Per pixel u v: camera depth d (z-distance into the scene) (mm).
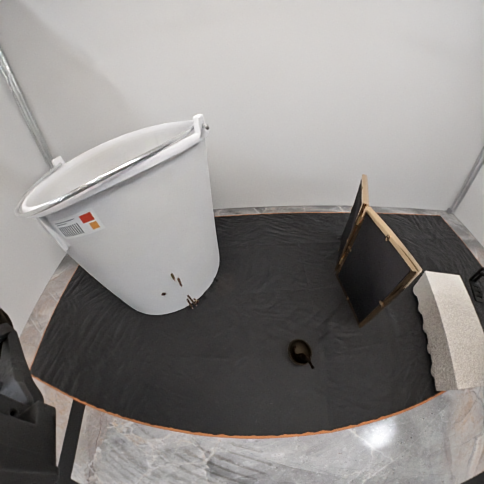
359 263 286
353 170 462
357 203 318
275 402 229
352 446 163
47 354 264
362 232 267
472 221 416
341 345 278
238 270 409
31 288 348
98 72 259
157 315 343
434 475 96
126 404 223
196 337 311
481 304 255
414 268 168
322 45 243
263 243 459
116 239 182
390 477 116
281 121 383
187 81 311
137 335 313
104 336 308
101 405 214
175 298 314
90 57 227
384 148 400
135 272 230
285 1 182
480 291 273
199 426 207
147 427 201
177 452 177
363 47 228
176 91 326
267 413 219
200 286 348
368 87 294
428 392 184
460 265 344
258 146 432
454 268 342
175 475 151
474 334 175
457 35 141
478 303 259
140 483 135
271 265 412
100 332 314
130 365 272
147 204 181
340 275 356
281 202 556
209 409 226
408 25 165
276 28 227
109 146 315
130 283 244
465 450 100
